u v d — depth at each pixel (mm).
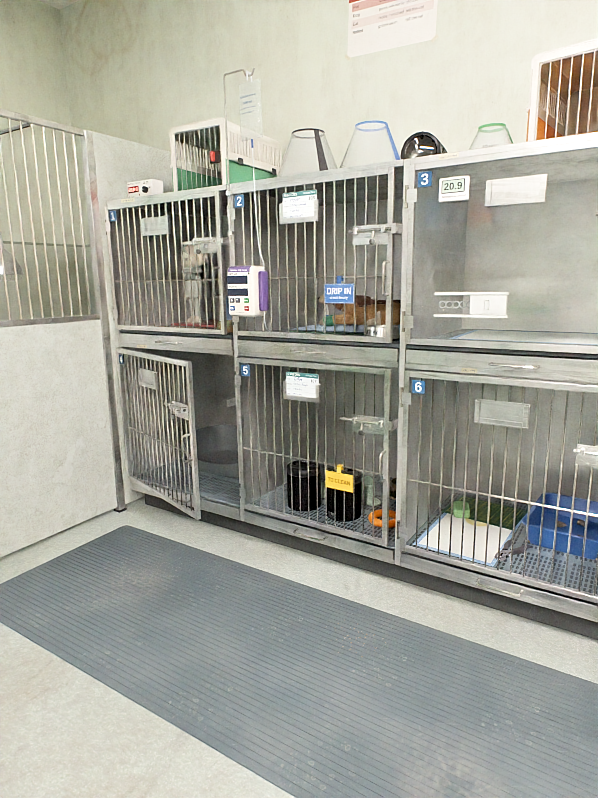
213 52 2893
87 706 1519
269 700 1525
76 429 2548
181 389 3052
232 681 1599
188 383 2163
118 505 2795
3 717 1485
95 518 2735
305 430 2814
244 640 1780
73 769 1322
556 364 1613
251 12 2727
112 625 1872
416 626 1839
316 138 2280
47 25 3406
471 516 2277
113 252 2562
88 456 2620
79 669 1664
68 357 2475
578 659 1673
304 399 2097
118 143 2574
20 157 3345
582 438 2236
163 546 2423
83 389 2559
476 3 2176
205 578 2156
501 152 1571
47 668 1672
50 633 1834
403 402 1880
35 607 1984
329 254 2712
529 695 1526
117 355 2656
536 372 1654
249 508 2371
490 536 2104
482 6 2167
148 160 2734
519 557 1944
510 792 1240
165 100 3130
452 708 1485
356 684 1578
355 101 2520
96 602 2006
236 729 1429
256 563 2273
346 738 1395
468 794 1237
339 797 1235
